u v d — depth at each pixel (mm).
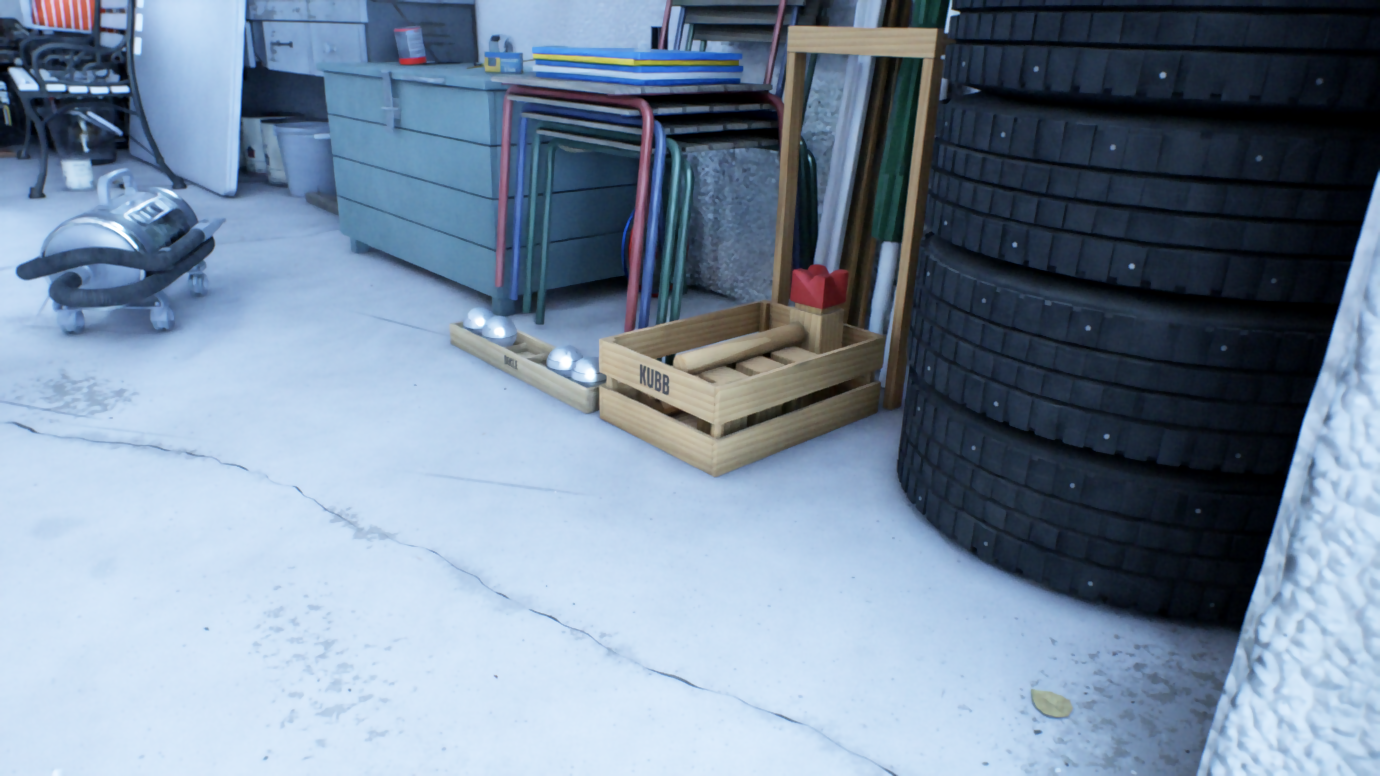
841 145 1790
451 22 2939
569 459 1470
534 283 2193
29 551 1176
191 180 3809
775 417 1529
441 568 1165
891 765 871
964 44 1127
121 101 4616
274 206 3403
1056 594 1147
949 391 1196
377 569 1159
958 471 1206
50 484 1346
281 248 2777
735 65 1765
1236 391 972
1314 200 902
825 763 871
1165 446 1012
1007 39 1024
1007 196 1063
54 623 1039
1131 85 923
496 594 1116
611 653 1016
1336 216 906
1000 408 1117
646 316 1696
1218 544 1041
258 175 4058
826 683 979
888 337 1778
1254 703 681
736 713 932
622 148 1797
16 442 1474
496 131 2009
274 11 3214
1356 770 636
